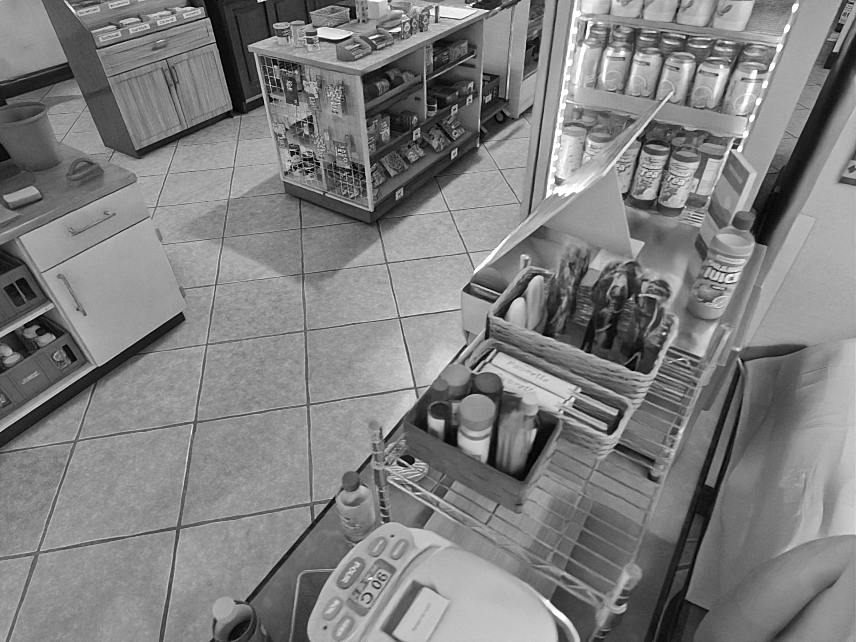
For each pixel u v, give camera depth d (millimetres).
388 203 3209
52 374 2187
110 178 2074
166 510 1902
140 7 3709
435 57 3249
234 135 4217
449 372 772
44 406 2197
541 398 808
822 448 987
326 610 675
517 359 877
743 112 1171
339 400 2252
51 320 2244
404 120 3213
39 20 4907
